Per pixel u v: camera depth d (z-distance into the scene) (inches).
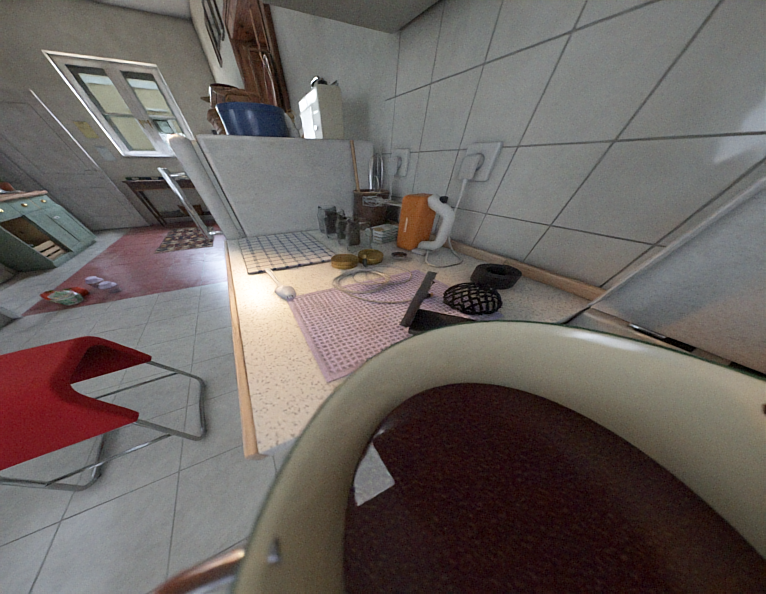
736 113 8.86
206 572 2.90
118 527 26.38
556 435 7.36
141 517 27.12
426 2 15.88
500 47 14.14
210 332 56.74
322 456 4.66
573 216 14.56
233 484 29.88
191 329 57.78
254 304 14.76
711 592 4.67
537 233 16.81
